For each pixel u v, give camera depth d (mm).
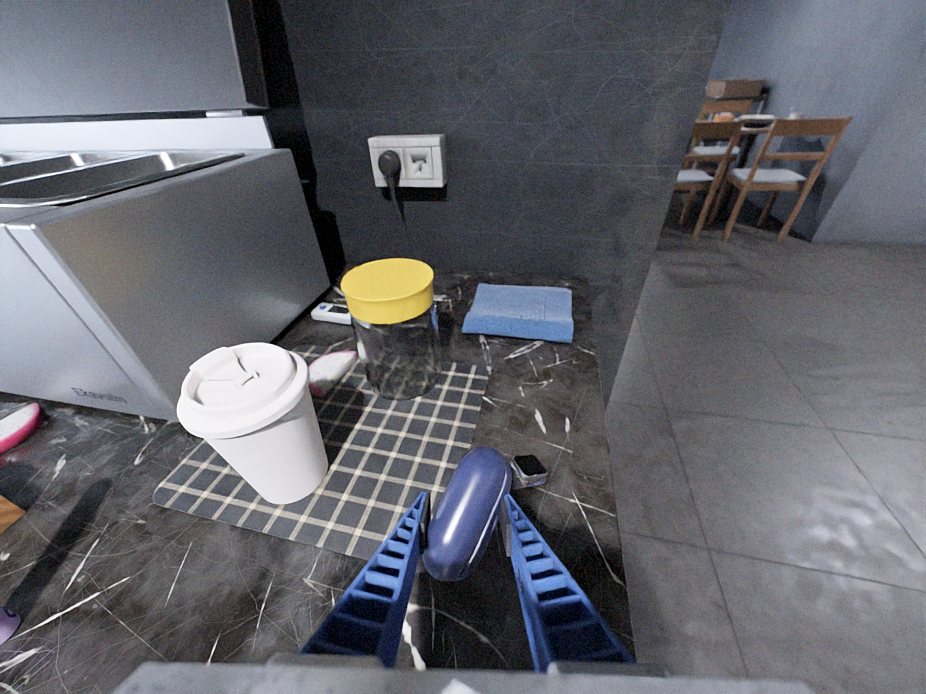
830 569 1058
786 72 3424
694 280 2477
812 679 876
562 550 289
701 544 1127
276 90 595
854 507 1197
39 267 296
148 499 344
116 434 411
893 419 1472
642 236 602
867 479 1273
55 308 324
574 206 598
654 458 1378
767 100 3680
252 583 281
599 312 704
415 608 262
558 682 63
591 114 519
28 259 291
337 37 532
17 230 273
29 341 369
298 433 292
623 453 1402
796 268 2542
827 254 2692
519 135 555
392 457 366
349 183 662
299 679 63
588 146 543
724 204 3455
